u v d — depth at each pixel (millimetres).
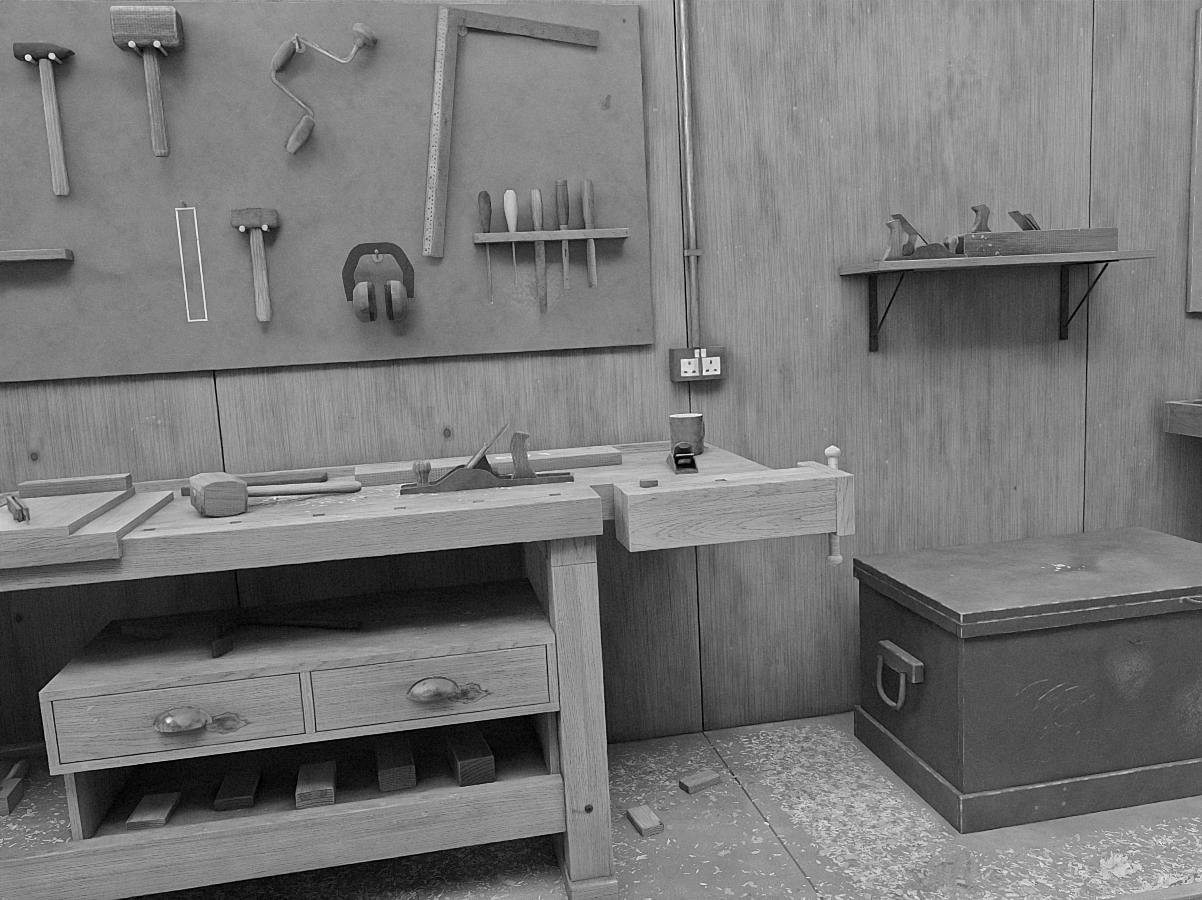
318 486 2015
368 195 2423
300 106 2337
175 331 2379
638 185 2549
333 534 1786
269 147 2365
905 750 2444
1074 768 2261
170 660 1889
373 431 2520
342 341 2457
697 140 2582
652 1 2512
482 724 2345
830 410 2756
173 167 2330
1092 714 2251
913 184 2714
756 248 2652
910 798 2381
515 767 2112
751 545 2763
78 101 2272
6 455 2360
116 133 2296
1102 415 2926
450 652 1888
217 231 2367
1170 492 3008
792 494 1950
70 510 1821
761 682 2826
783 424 2734
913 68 2670
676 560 2726
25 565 1671
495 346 2532
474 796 1957
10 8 2221
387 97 2401
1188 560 2447
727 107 2586
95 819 1934
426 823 1946
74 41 2254
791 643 2828
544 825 1995
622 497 1930
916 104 2685
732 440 2711
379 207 2432
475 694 1909
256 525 1772
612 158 2527
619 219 2551
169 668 1844
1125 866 2043
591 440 2634
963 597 2244
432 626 2015
